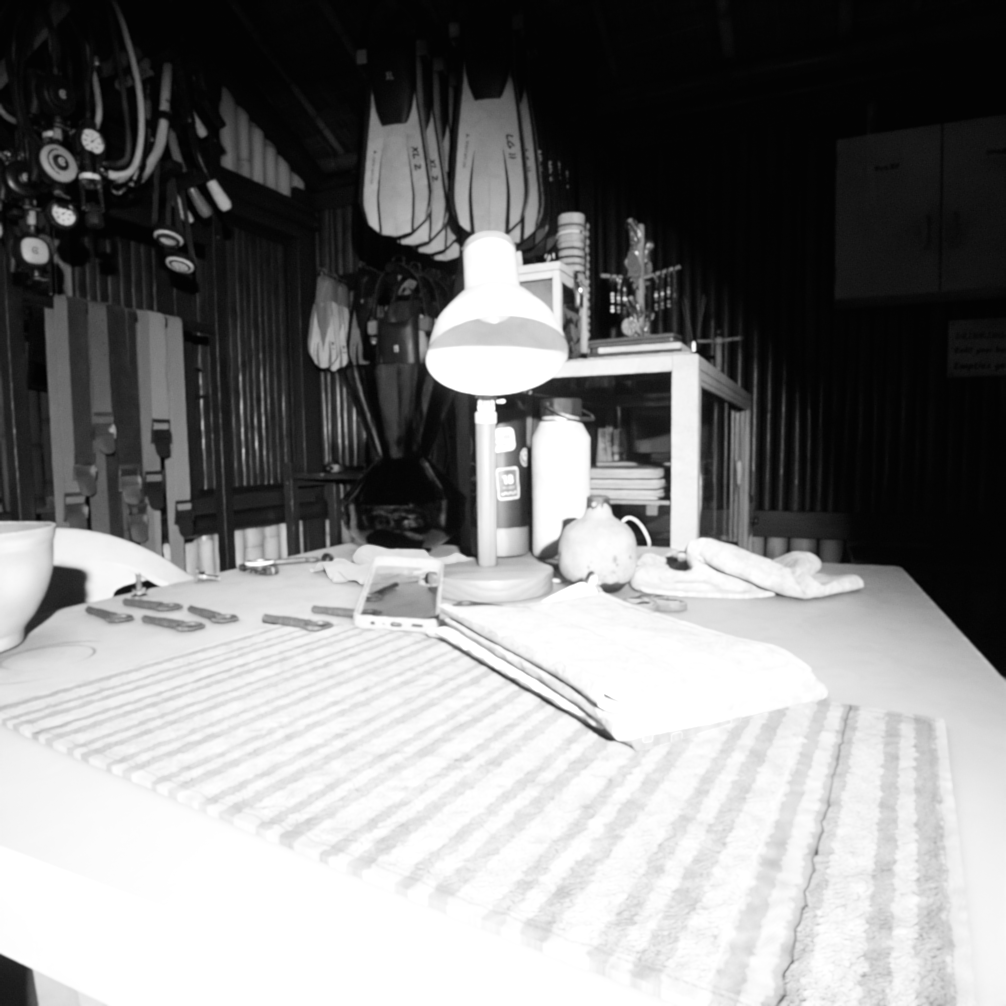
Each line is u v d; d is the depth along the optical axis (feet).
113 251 7.292
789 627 2.104
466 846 0.949
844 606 2.359
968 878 0.864
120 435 6.017
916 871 0.865
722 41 7.231
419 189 5.936
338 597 2.629
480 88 5.571
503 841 0.960
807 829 0.972
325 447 9.956
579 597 2.096
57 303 5.466
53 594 3.522
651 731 1.239
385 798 1.083
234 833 1.006
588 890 0.848
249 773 1.167
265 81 8.803
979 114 6.358
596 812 1.033
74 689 1.589
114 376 5.948
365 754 1.239
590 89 6.814
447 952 0.761
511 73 5.556
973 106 6.376
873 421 6.998
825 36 7.050
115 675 1.690
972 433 6.629
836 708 1.415
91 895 0.869
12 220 5.113
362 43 5.914
